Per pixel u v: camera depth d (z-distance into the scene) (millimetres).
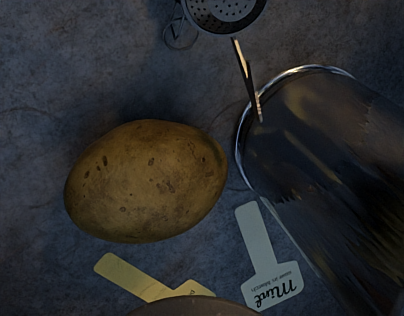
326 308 478
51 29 333
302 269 454
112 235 325
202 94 374
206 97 375
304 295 466
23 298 398
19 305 400
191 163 321
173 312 66
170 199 315
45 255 390
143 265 413
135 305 425
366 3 379
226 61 369
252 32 366
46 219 379
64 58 341
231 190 408
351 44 388
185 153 321
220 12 268
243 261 436
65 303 409
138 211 314
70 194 326
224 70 371
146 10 343
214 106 379
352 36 385
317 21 375
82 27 337
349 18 380
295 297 464
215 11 267
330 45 384
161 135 323
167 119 374
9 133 350
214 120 383
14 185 364
